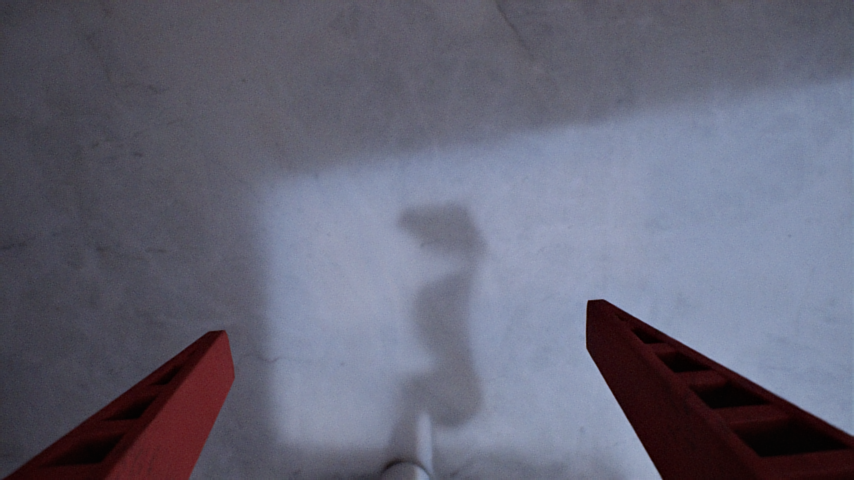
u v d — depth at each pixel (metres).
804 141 0.546
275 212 0.557
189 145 0.552
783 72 0.541
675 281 0.559
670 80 0.542
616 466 0.575
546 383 0.568
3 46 0.546
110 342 0.569
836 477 0.067
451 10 0.539
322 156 0.552
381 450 0.576
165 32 0.543
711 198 0.551
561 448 0.574
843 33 0.537
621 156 0.549
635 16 0.538
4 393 0.575
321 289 0.563
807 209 0.551
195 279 0.563
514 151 0.549
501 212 0.554
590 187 0.552
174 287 0.564
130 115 0.550
